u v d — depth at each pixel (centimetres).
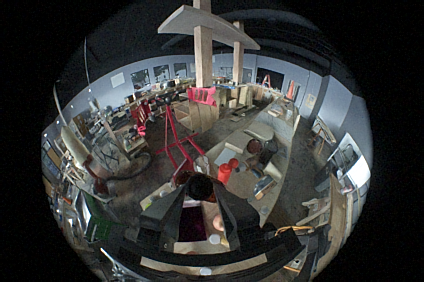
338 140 132.5
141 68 391.0
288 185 129.2
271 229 31.0
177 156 187.5
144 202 41.0
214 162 59.9
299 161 163.4
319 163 148.1
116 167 164.3
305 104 334.9
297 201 103.4
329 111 154.2
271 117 107.5
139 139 196.0
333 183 38.4
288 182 133.3
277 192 42.6
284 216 39.3
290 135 80.6
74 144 44.2
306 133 242.3
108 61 170.9
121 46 138.7
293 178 136.8
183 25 69.6
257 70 481.2
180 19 46.3
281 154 61.1
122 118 132.7
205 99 197.7
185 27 79.2
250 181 49.7
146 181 147.0
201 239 29.7
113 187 119.4
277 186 45.2
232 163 51.7
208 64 166.9
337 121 126.1
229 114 312.5
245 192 45.5
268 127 82.6
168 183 49.2
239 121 279.0
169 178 153.4
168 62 494.7
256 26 122.6
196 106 195.2
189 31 101.0
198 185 9.7
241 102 349.1
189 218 36.6
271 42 167.5
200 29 85.6
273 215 42.0
